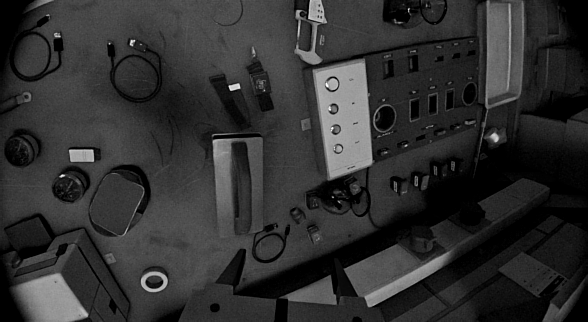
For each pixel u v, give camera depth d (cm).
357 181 68.5
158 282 61.3
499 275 60.7
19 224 44.7
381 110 68.0
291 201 67.6
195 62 50.3
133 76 47.1
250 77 54.5
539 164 90.2
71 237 47.9
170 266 61.2
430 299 59.6
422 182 75.9
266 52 54.4
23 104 41.2
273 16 52.7
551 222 71.5
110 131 48.4
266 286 72.6
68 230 50.5
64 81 43.0
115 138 49.1
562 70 79.9
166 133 52.3
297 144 63.3
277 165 63.1
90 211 47.5
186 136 53.9
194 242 61.6
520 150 96.0
